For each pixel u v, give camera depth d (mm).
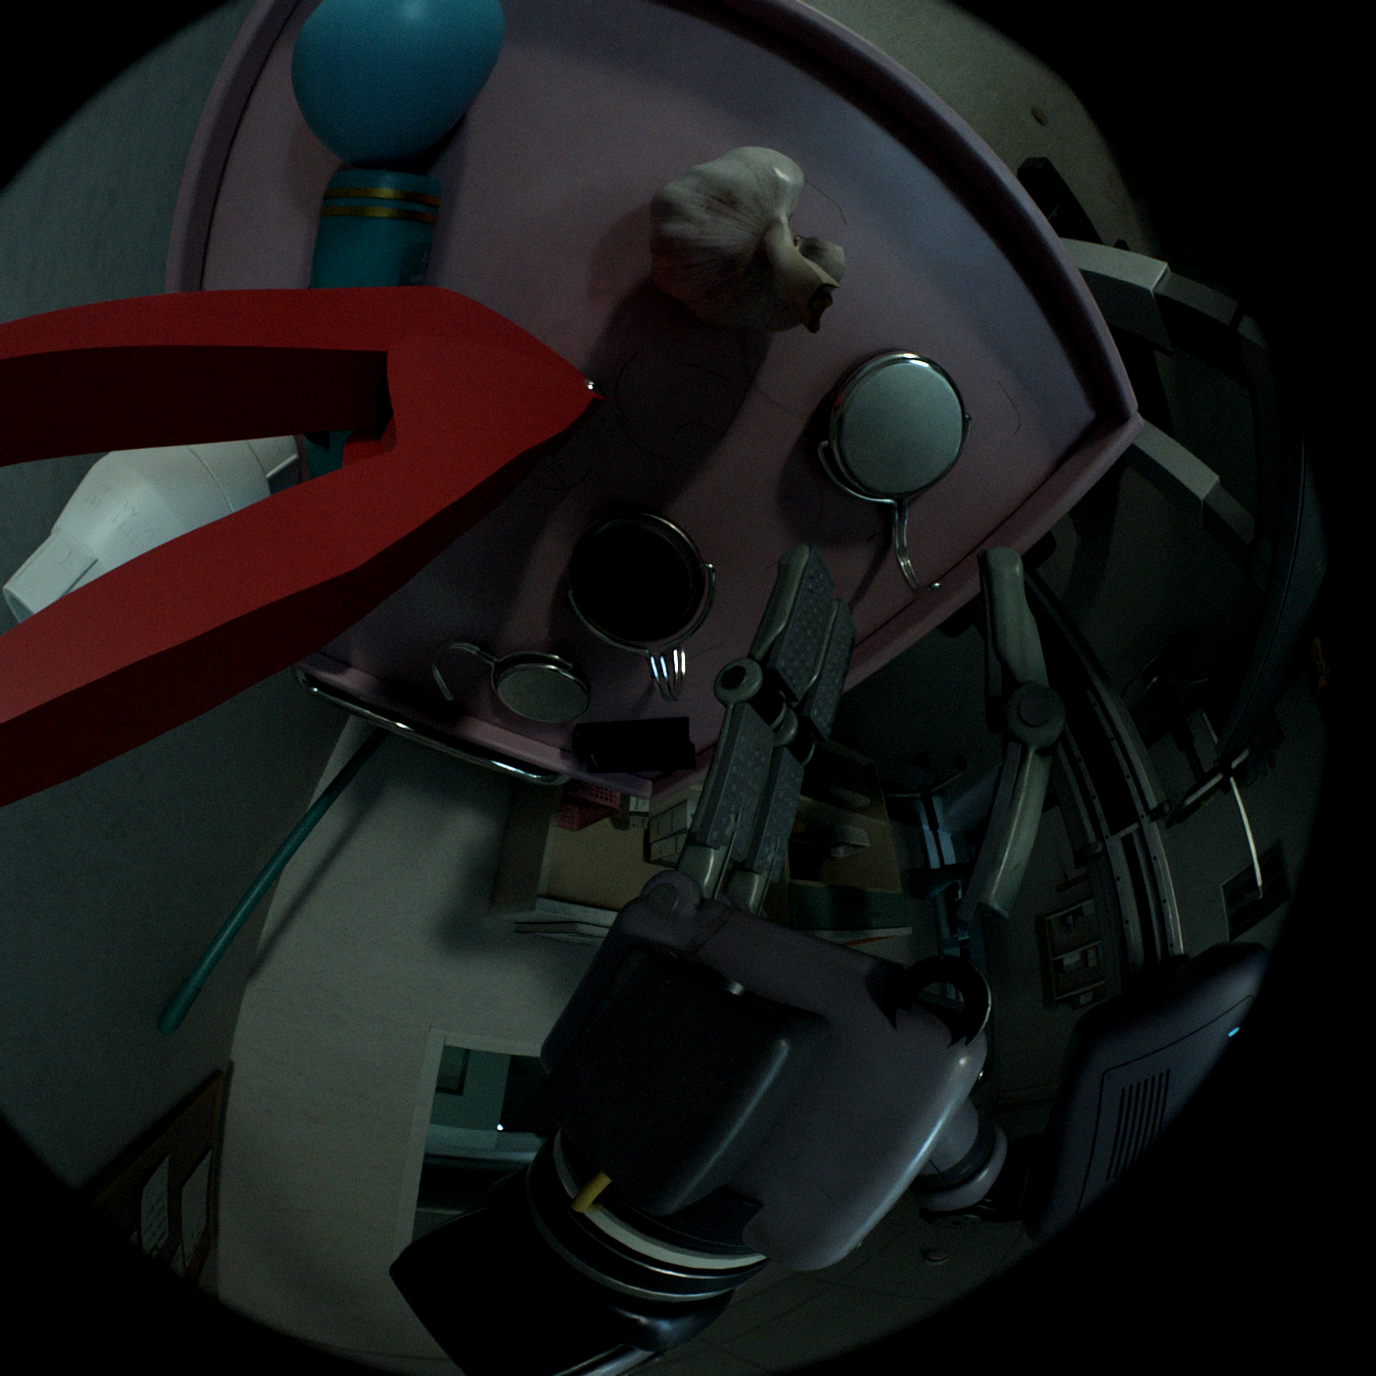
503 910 876
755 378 127
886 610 193
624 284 109
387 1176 433
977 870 52
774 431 140
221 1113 351
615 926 85
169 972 278
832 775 1507
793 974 56
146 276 79
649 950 57
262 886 420
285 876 800
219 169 52
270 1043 541
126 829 216
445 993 818
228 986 487
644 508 175
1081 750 333
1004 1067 1203
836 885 1120
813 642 117
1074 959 1207
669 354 126
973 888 51
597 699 280
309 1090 512
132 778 223
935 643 1218
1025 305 70
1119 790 258
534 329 124
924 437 116
